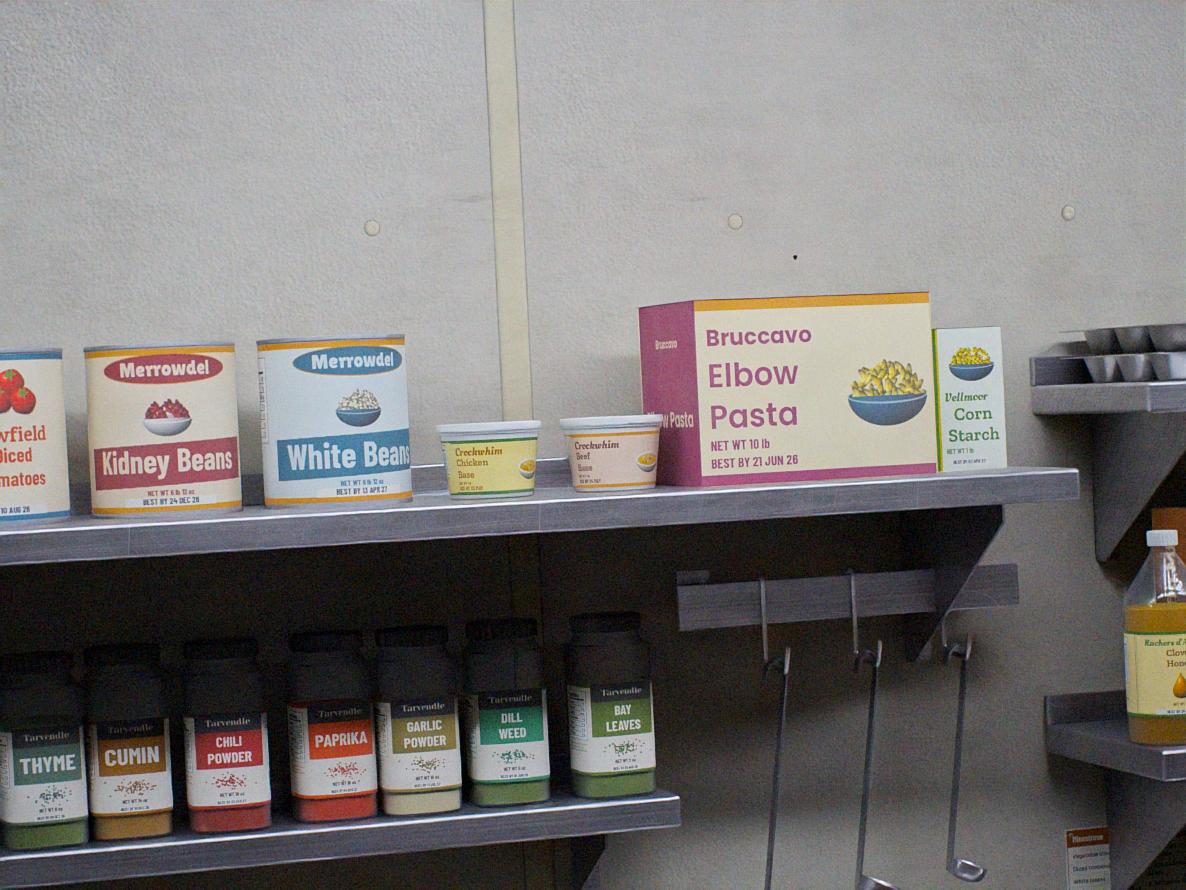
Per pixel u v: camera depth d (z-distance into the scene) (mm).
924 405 3040
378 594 3119
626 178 3200
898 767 3302
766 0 3248
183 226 3054
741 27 3240
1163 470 3198
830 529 3275
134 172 3038
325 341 2858
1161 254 3398
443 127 3138
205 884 3065
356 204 3110
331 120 3101
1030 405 3349
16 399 2769
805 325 2993
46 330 3012
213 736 2910
